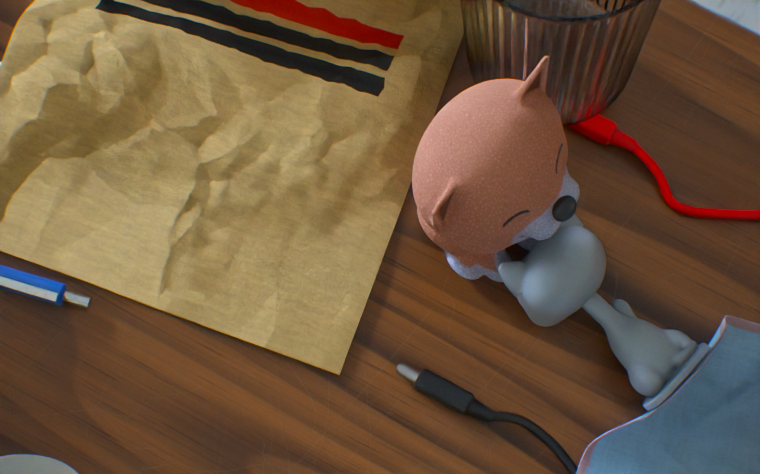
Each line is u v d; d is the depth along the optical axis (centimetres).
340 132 58.2
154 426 56.0
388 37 60.0
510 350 57.0
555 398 56.5
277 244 57.7
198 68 58.5
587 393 56.5
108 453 55.7
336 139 58.1
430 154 48.8
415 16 60.0
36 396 56.3
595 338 57.1
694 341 54.6
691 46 60.4
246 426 56.0
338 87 58.5
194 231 57.8
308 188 57.8
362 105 58.3
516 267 54.6
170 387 56.4
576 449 56.0
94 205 58.1
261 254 57.6
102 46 58.3
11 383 56.4
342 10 60.2
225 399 56.3
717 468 55.0
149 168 58.2
